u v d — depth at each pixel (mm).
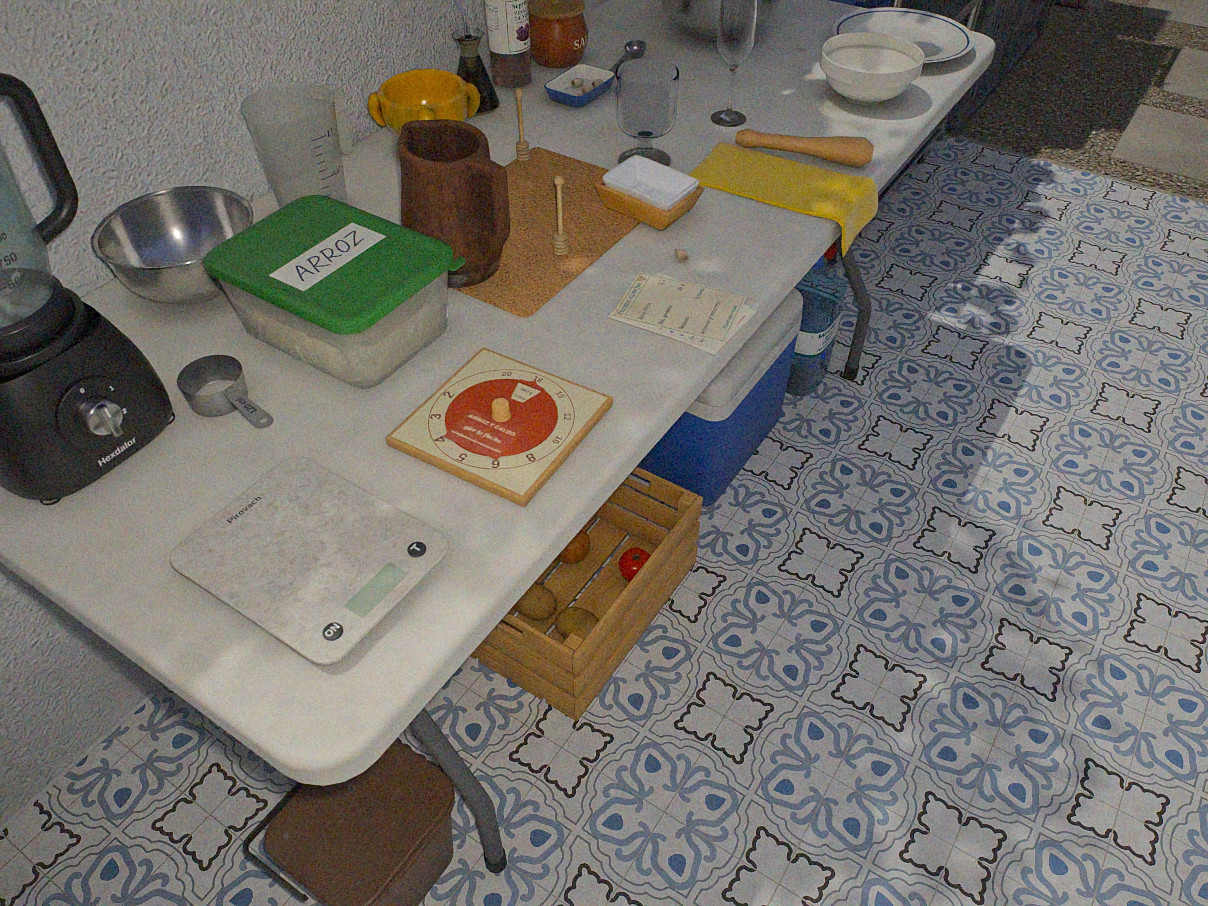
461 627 841
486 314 1168
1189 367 2236
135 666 1563
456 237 1136
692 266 1241
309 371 1092
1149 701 1608
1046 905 1373
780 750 1547
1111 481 1974
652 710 1600
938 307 2409
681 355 1110
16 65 1044
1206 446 2047
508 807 1480
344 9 1394
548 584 1774
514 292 1193
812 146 1420
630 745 1554
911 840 1441
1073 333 2331
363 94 1491
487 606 859
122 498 951
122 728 1579
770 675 1647
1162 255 2574
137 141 1200
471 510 938
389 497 951
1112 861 1417
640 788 1502
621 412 1040
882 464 2012
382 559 872
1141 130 3094
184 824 1463
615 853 1428
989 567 1814
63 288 921
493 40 1572
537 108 1574
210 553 877
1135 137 3059
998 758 1535
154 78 1186
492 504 944
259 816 1471
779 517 1906
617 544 1842
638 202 1279
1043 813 1470
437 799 1281
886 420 2109
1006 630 1712
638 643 1695
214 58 1246
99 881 1402
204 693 795
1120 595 1766
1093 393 2172
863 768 1524
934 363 2250
